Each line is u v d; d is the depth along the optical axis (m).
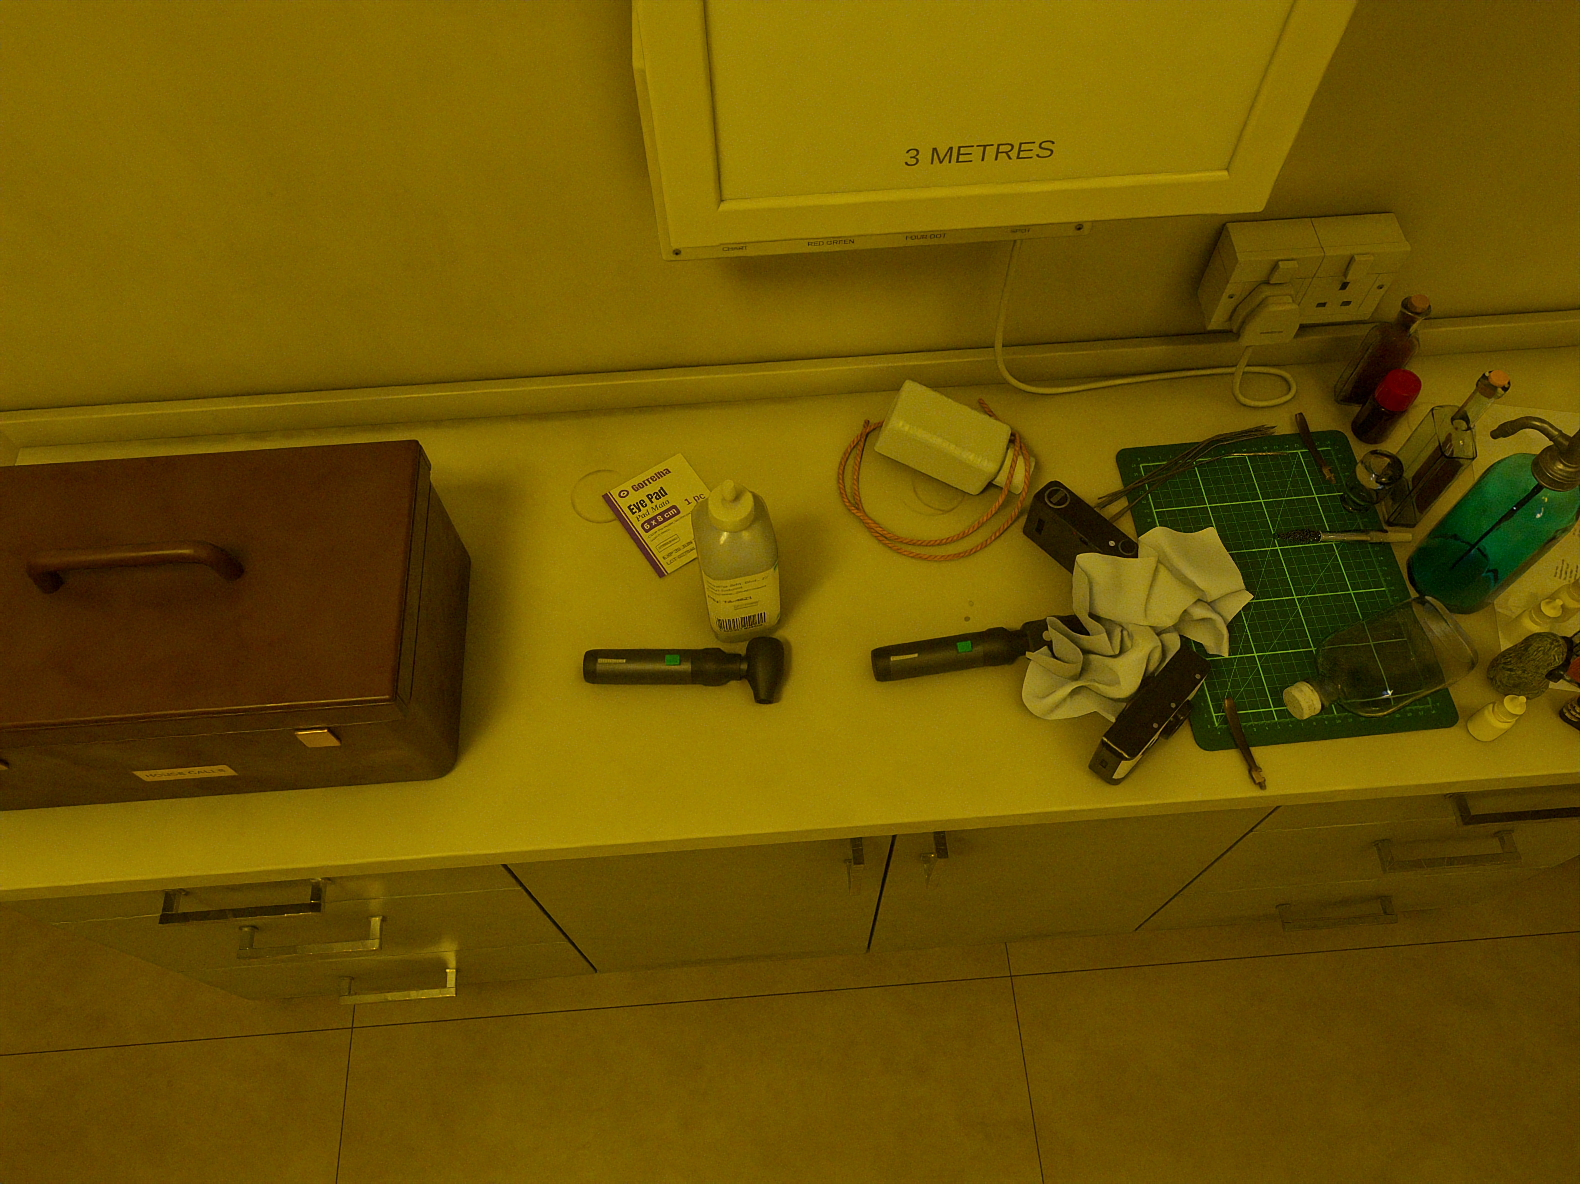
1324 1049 1.540
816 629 0.998
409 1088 1.529
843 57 0.431
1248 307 0.987
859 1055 1.542
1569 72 0.867
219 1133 1.505
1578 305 1.107
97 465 0.884
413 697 0.836
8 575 0.839
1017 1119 1.503
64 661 0.805
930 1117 1.505
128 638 0.813
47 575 0.815
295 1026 1.567
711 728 0.955
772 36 0.422
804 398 1.117
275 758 0.867
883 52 0.431
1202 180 0.494
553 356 1.063
